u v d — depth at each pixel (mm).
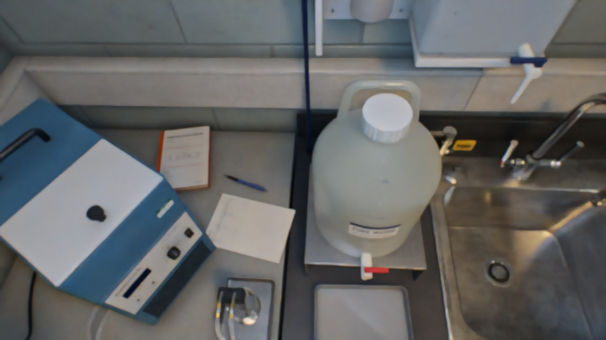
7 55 880
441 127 989
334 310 803
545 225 1099
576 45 766
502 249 1100
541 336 970
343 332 778
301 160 1026
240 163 1032
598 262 953
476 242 1116
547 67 781
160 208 613
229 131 1097
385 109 528
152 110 1047
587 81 784
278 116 1032
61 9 774
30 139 651
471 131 995
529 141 1016
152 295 726
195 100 922
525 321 991
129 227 569
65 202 569
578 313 995
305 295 827
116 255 573
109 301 612
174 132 1078
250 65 834
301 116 997
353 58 829
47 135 641
